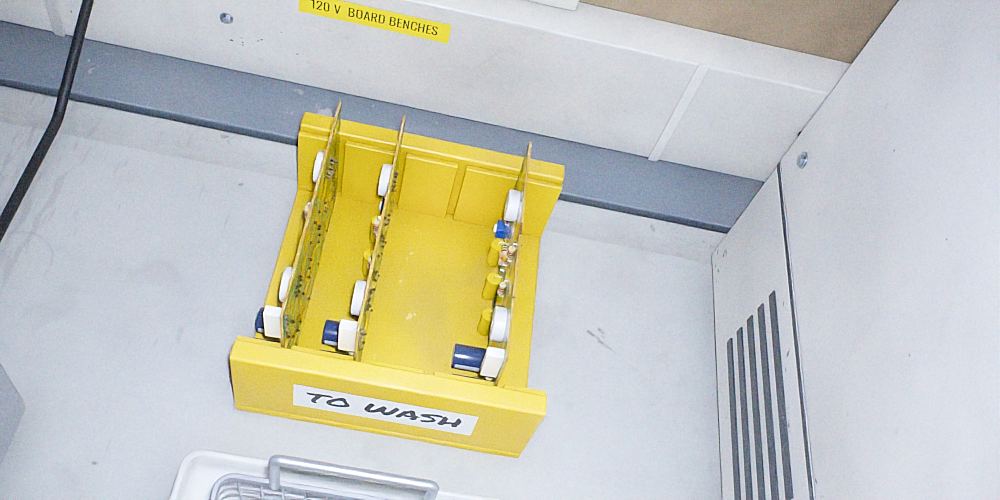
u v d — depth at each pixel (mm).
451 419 534
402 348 596
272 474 446
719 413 595
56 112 640
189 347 577
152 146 656
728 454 567
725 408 586
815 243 505
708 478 596
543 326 636
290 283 494
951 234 381
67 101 645
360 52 672
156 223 622
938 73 415
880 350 418
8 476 513
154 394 556
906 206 420
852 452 424
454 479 562
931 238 395
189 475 525
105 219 616
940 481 356
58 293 580
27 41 681
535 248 662
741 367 571
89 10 653
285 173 665
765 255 571
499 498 561
